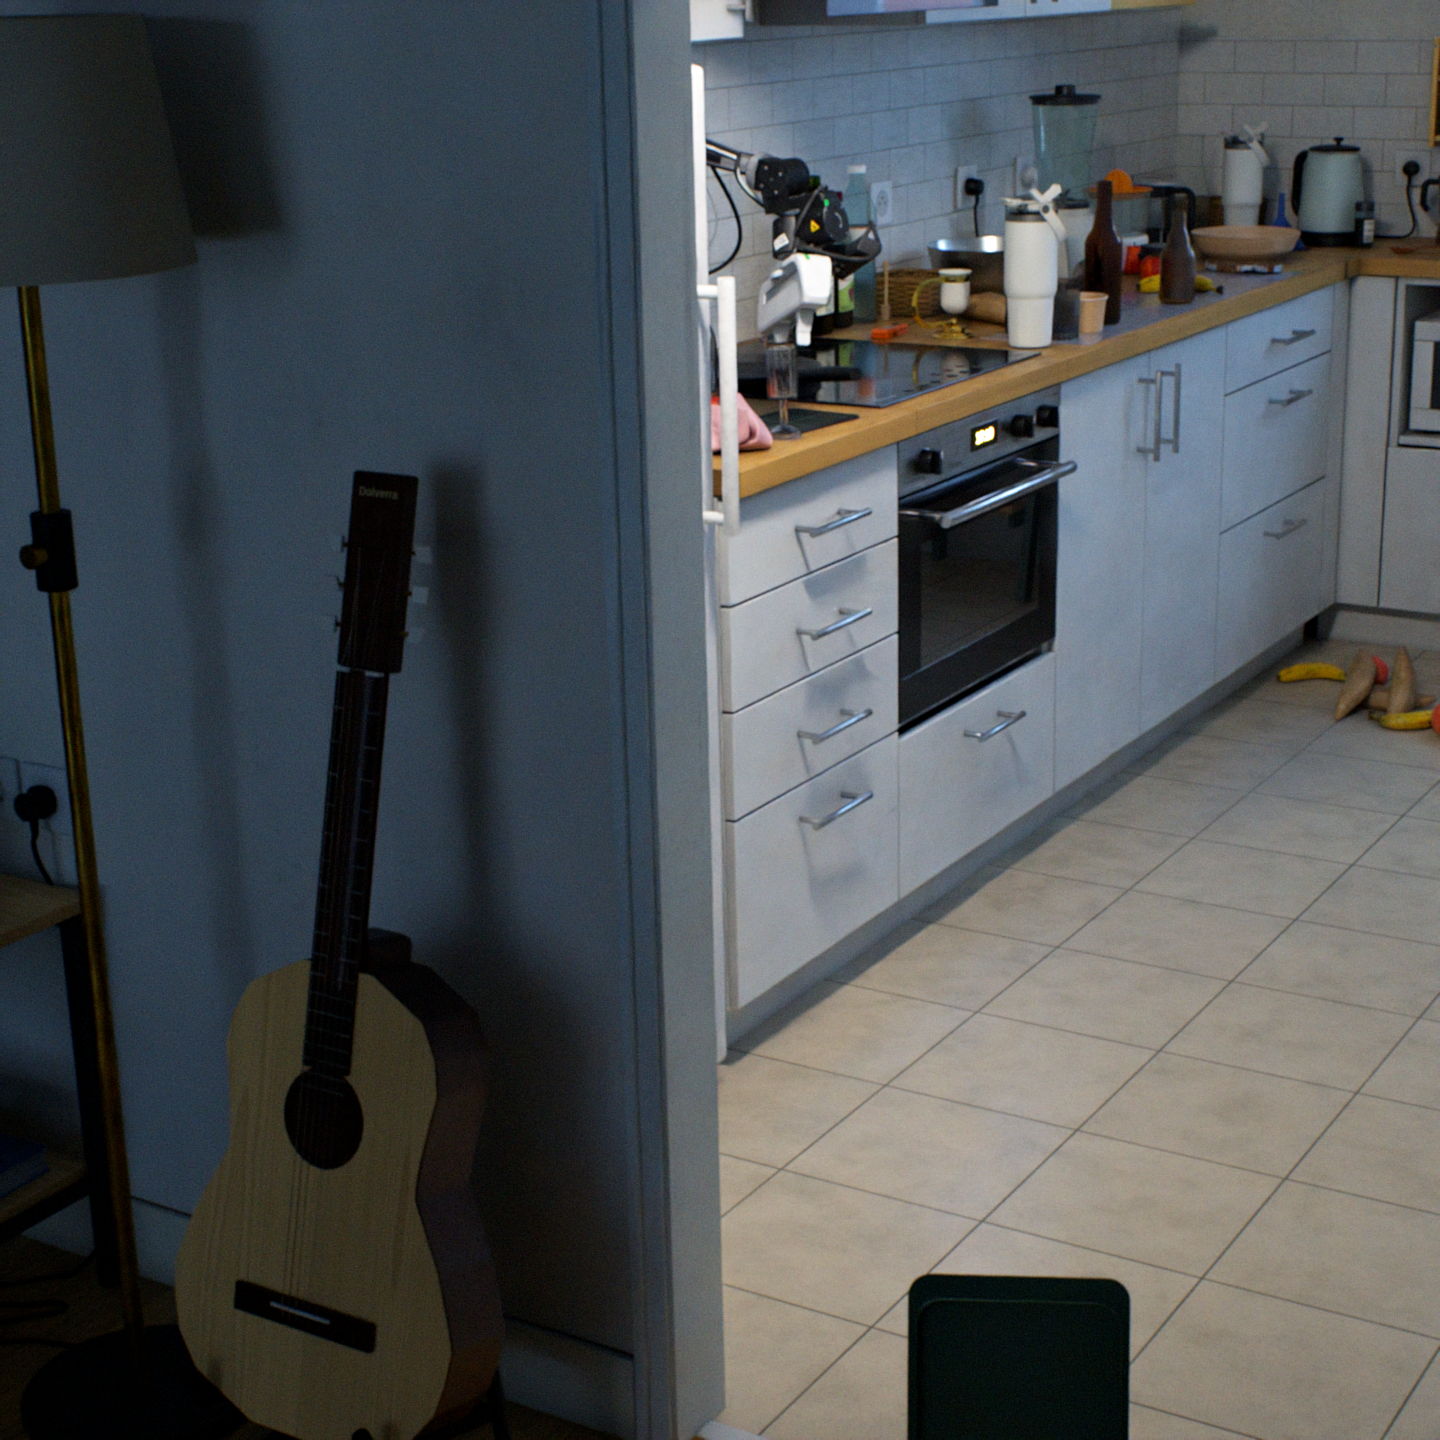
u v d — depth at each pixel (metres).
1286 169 6.029
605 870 2.585
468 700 2.623
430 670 2.640
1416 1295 3.025
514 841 2.640
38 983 3.114
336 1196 2.514
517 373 2.478
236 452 2.704
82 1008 3.005
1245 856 4.500
